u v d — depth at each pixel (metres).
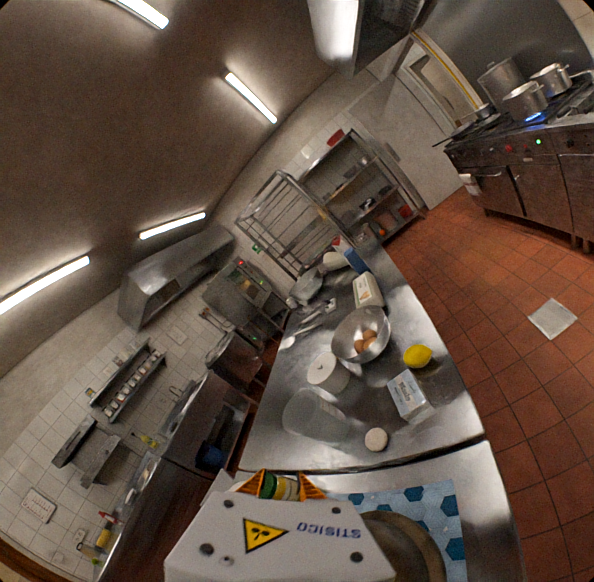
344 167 2.909
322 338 0.861
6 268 0.570
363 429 0.392
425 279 1.805
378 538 0.133
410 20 0.664
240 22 0.662
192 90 1.017
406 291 0.633
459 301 1.290
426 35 0.779
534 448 0.371
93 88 0.453
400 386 0.372
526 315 0.758
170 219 2.510
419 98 1.788
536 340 0.637
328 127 2.596
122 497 1.034
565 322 0.522
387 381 0.447
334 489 0.311
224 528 0.057
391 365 0.474
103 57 0.353
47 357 1.236
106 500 0.914
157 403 2.023
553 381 0.458
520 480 0.332
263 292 3.831
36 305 0.993
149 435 1.706
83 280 1.537
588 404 0.263
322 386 0.539
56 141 0.493
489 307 1.027
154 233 2.276
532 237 0.933
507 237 1.163
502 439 0.516
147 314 2.469
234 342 2.657
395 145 2.256
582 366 0.359
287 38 1.028
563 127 0.269
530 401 0.510
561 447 0.276
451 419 0.261
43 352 1.218
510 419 0.543
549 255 0.754
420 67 2.853
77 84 0.363
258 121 2.161
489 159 0.913
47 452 0.770
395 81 1.713
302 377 0.753
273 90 1.720
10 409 0.665
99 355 1.770
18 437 0.607
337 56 0.978
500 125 0.724
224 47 0.811
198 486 1.303
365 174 2.900
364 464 0.319
